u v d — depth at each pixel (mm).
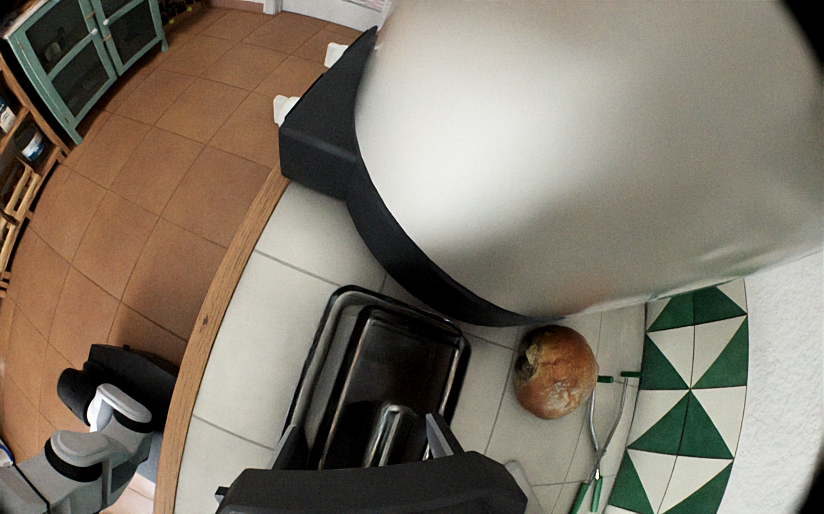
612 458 288
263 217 228
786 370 99
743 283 206
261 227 225
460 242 143
